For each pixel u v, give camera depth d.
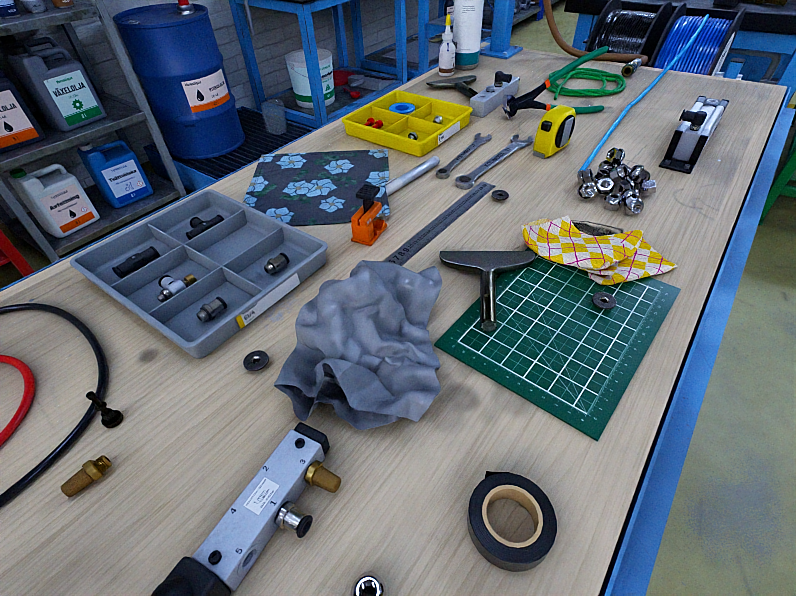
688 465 1.271
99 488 0.378
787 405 1.398
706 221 0.617
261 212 0.616
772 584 1.068
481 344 0.471
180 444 0.404
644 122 0.846
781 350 1.548
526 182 0.708
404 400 0.394
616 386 0.429
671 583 1.072
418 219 0.645
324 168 0.759
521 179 0.715
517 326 0.487
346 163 0.769
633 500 0.373
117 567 0.335
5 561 0.342
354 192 0.700
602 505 0.355
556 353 0.459
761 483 1.232
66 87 1.756
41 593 0.326
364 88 2.912
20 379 0.462
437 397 0.429
